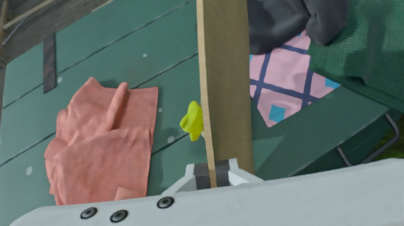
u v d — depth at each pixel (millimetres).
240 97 237
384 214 77
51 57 541
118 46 518
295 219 85
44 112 477
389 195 85
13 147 454
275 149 365
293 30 435
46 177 412
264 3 485
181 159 384
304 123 375
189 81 446
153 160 392
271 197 98
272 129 380
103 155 381
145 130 395
